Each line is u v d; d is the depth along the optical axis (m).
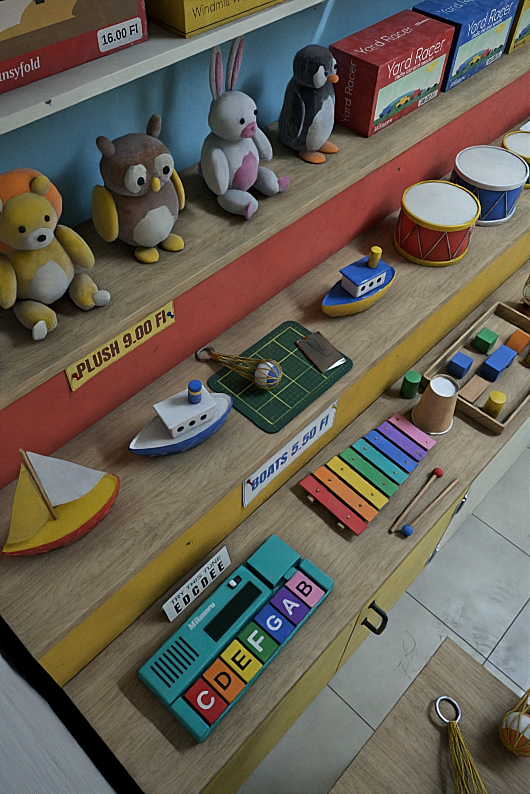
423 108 1.439
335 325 1.284
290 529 1.219
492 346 1.514
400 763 0.830
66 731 0.970
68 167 1.059
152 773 0.962
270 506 1.249
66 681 1.034
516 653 1.620
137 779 0.957
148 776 0.960
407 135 1.365
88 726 1.492
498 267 1.553
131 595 1.030
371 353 1.239
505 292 1.654
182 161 1.245
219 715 0.987
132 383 1.133
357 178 1.288
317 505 1.253
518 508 1.880
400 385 1.449
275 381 1.139
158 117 0.985
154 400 1.154
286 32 1.254
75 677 1.045
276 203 1.201
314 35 1.319
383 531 1.222
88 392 1.055
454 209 1.359
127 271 1.071
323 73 1.164
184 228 1.147
